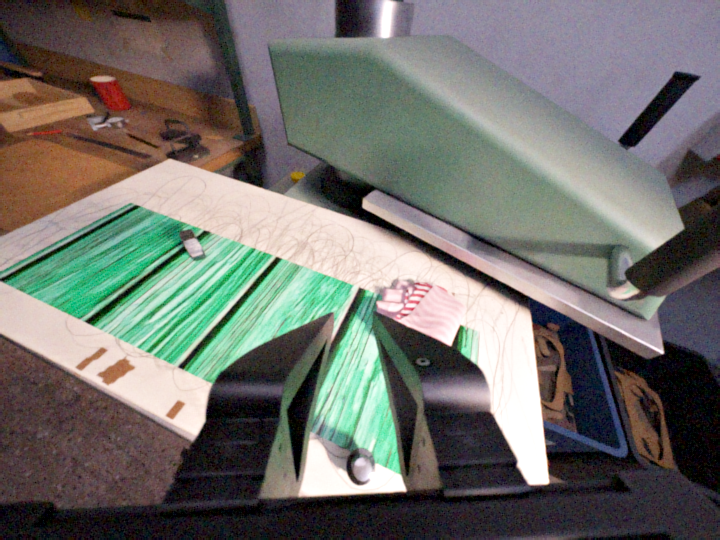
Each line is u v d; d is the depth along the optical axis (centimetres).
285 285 39.3
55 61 107.5
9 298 33.2
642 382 101.1
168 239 43.0
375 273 43.2
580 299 34.5
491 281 44.9
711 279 76.7
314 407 10.2
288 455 7.1
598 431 73.9
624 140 49.3
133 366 29.5
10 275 35.3
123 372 28.9
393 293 39.1
